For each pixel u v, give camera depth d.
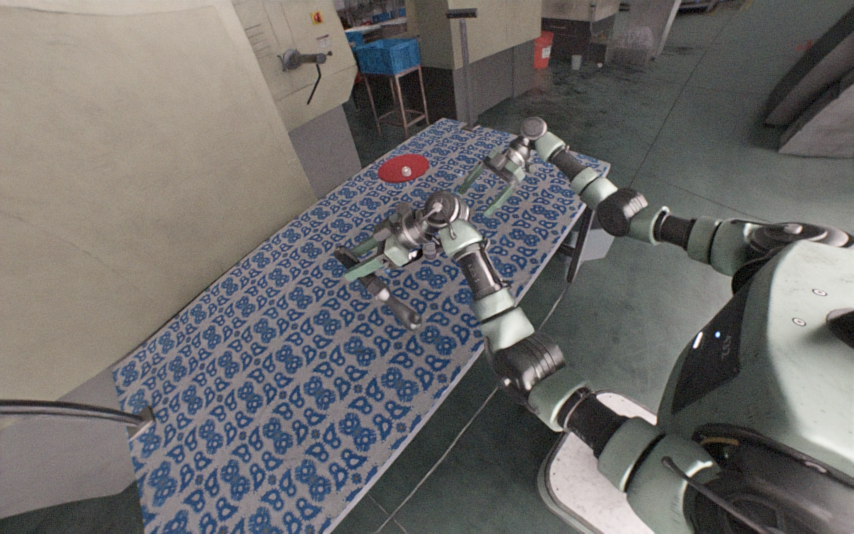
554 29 3.889
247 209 1.047
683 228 0.546
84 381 0.826
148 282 0.858
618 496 0.782
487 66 2.618
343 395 0.661
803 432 0.217
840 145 2.002
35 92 0.575
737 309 0.343
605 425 0.356
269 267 0.954
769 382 0.243
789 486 0.222
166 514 0.520
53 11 0.561
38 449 0.871
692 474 0.254
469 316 0.754
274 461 0.575
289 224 1.085
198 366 0.742
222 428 0.627
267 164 1.032
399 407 0.632
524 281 0.800
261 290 0.894
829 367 0.242
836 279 0.297
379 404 0.640
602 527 0.739
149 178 0.751
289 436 0.609
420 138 1.371
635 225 0.627
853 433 0.213
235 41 0.763
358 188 1.169
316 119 1.999
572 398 0.402
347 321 0.787
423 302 0.797
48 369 0.761
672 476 0.259
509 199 1.017
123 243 0.763
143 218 0.779
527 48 2.913
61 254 0.682
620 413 0.940
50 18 0.561
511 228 0.929
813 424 0.217
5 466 0.848
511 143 0.795
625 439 0.318
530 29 2.709
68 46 0.578
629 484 0.297
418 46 2.304
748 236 0.441
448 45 2.131
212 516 0.510
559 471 0.860
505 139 1.281
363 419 0.622
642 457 0.297
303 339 0.766
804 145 2.079
